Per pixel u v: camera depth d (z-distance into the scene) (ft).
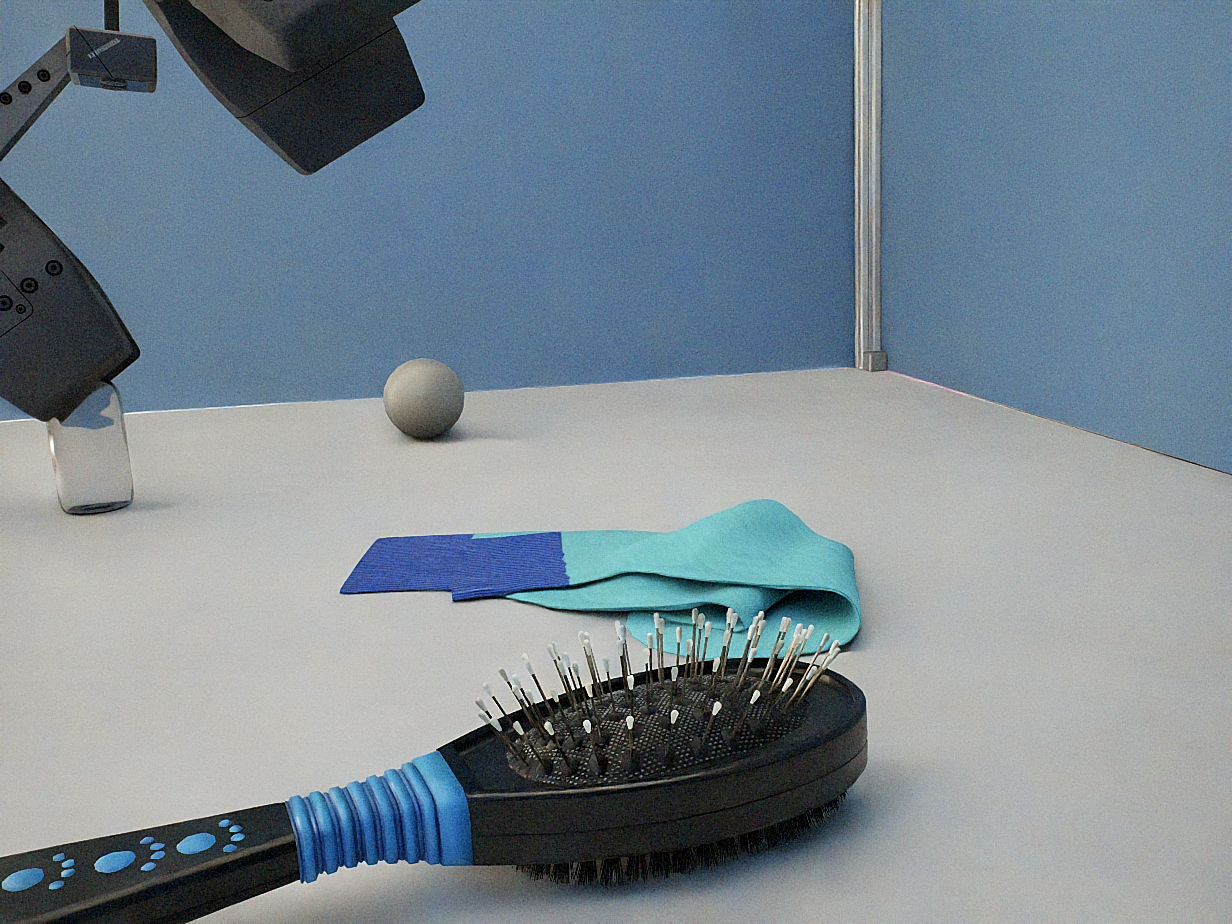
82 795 0.941
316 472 2.275
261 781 0.951
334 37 1.189
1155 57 2.010
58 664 1.252
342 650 1.254
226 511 1.965
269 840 0.697
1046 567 1.432
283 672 1.197
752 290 3.465
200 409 3.303
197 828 0.717
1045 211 2.434
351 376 3.354
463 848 0.735
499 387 3.421
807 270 3.476
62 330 1.851
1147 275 2.082
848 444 2.305
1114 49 2.134
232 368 3.303
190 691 1.156
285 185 3.220
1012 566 1.443
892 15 3.207
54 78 1.821
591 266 3.384
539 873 0.770
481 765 0.791
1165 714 0.997
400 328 3.345
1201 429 1.957
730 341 3.489
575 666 0.775
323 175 3.228
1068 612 1.266
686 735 0.789
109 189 3.159
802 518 1.732
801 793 0.783
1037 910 0.724
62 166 3.130
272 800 0.917
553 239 3.352
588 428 2.650
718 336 3.480
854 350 3.549
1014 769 0.910
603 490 1.990
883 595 1.354
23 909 0.638
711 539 1.383
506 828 0.734
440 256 3.318
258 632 1.327
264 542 1.741
